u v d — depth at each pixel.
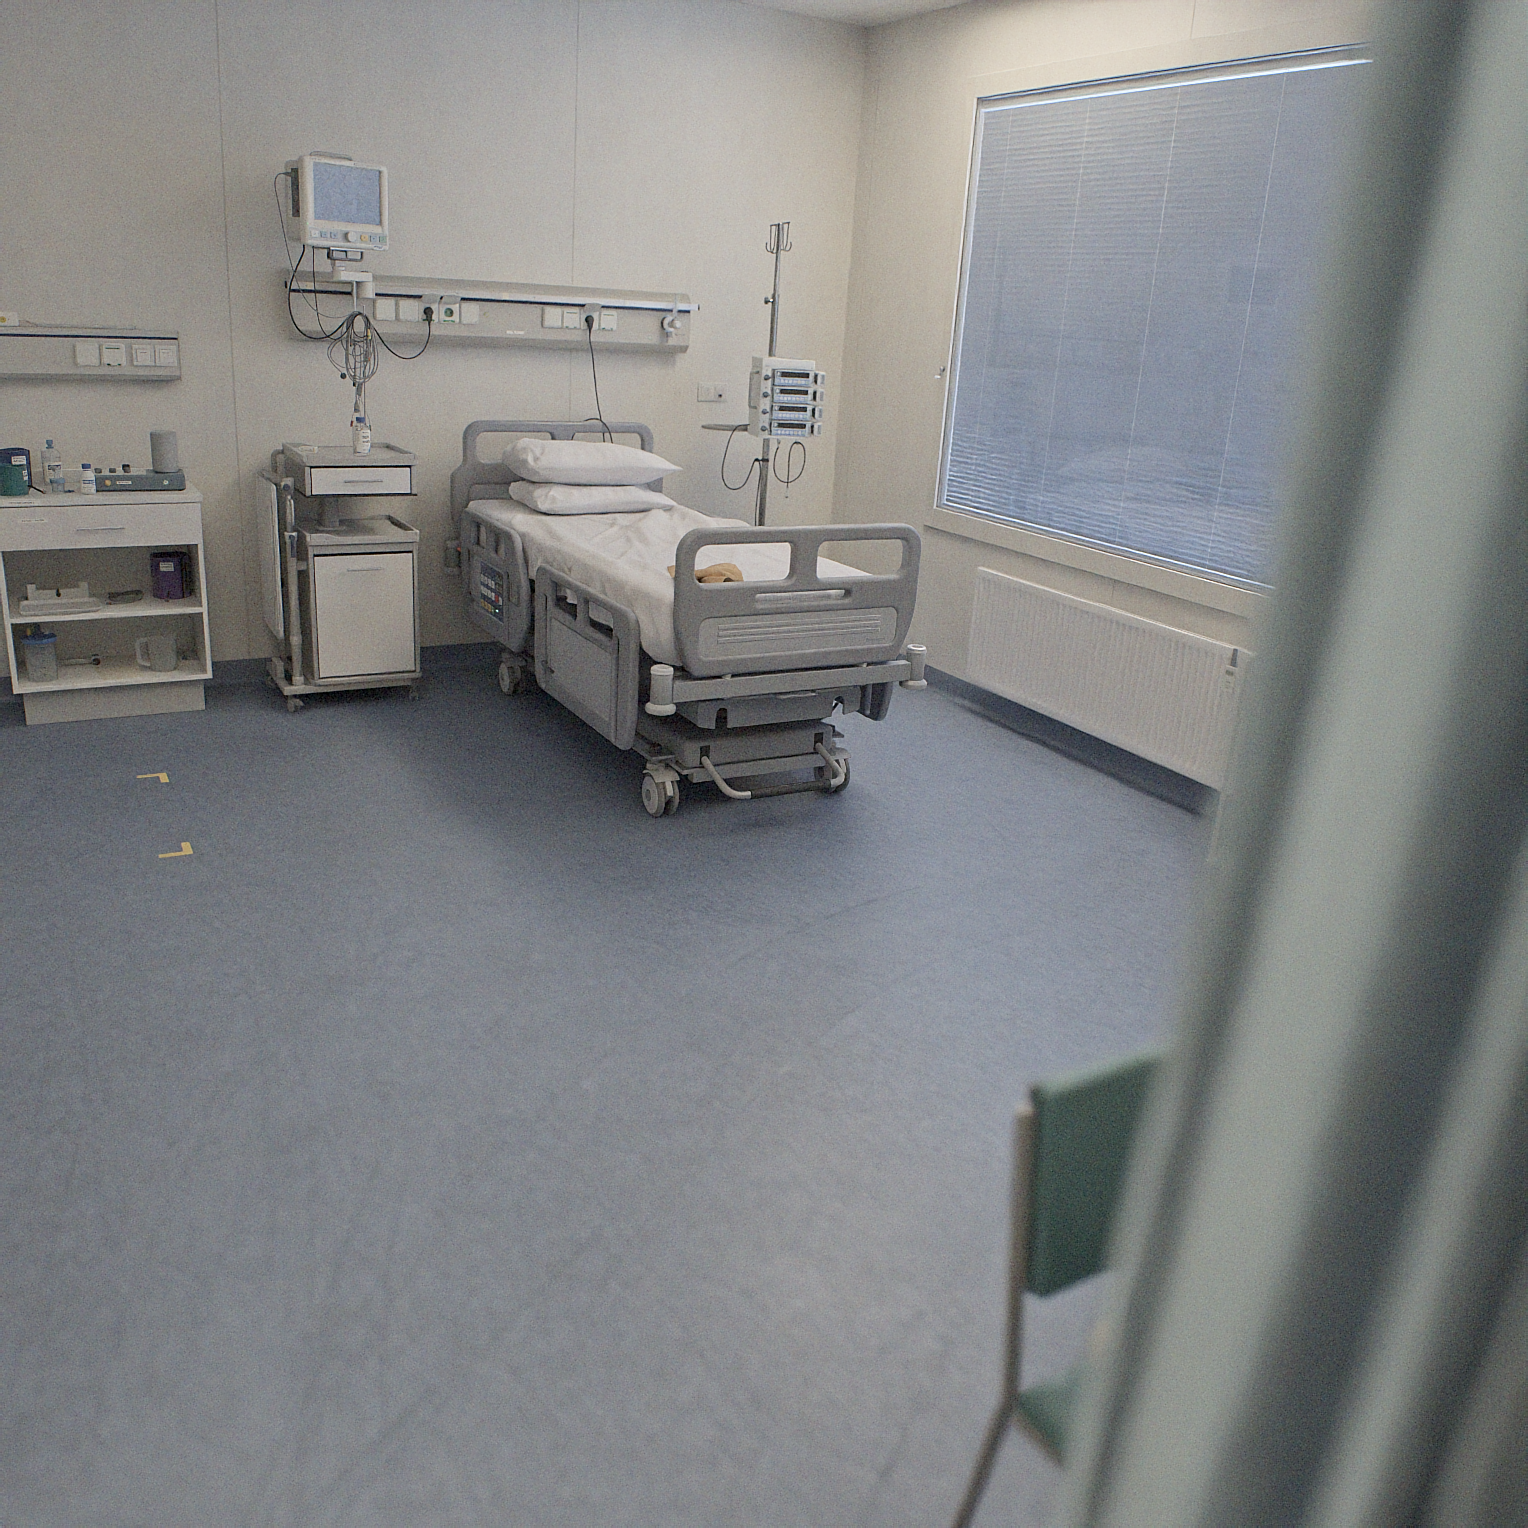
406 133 5.081
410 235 5.215
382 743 4.840
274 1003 3.048
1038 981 3.395
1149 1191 0.665
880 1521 1.820
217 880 3.651
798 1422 1.982
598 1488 1.844
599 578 4.265
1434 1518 0.648
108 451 4.931
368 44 4.909
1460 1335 0.545
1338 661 0.511
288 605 5.455
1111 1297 0.691
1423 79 0.495
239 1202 2.375
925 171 5.643
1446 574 0.491
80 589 4.869
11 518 4.480
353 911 3.527
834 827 4.330
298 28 4.775
